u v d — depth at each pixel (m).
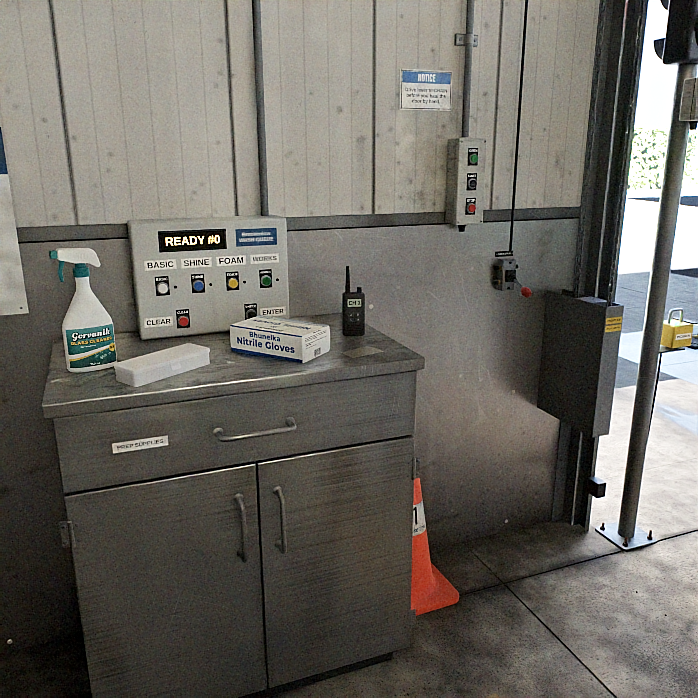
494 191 2.063
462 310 2.136
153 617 1.452
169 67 1.629
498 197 2.074
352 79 1.805
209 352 1.568
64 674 1.795
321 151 1.826
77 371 1.417
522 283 2.196
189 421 1.363
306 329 1.517
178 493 1.396
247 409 1.404
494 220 2.089
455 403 2.224
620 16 2.015
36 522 1.805
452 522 2.359
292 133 1.783
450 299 2.108
